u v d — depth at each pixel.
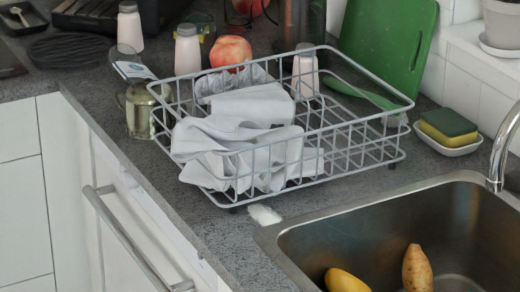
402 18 2.173
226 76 2.232
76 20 2.456
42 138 2.374
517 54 1.934
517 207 1.833
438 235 1.945
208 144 1.756
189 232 1.791
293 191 1.884
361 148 1.969
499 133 1.577
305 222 1.795
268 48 2.418
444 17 2.090
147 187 1.929
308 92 2.173
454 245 1.963
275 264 1.694
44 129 2.367
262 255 1.716
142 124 2.036
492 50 1.944
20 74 2.298
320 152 1.951
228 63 2.234
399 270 1.932
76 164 2.441
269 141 1.778
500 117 2.007
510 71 1.920
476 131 1.991
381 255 1.899
